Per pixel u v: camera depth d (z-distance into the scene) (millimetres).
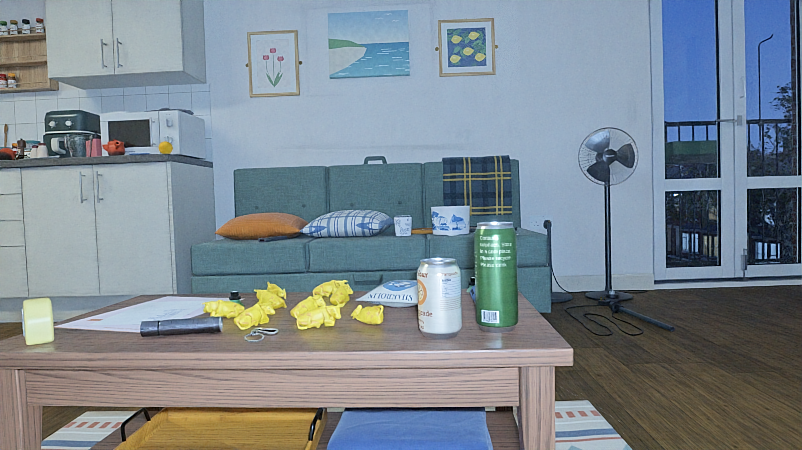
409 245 2379
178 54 2876
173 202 2682
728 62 3143
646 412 1391
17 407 762
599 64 3130
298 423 1055
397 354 698
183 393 759
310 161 3211
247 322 850
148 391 763
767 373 1644
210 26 3193
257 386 751
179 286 2720
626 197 3161
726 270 3200
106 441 1005
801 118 3158
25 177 2686
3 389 763
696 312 2526
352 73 3127
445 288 738
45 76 3235
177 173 2737
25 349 753
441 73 3146
